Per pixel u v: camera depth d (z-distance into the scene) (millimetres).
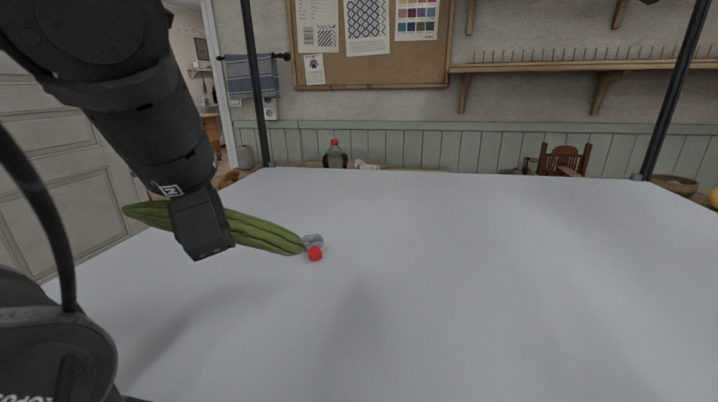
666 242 506
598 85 1294
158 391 274
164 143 188
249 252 502
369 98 1539
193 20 5210
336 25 1431
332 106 1594
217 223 221
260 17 1504
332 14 1417
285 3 1455
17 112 1461
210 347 320
